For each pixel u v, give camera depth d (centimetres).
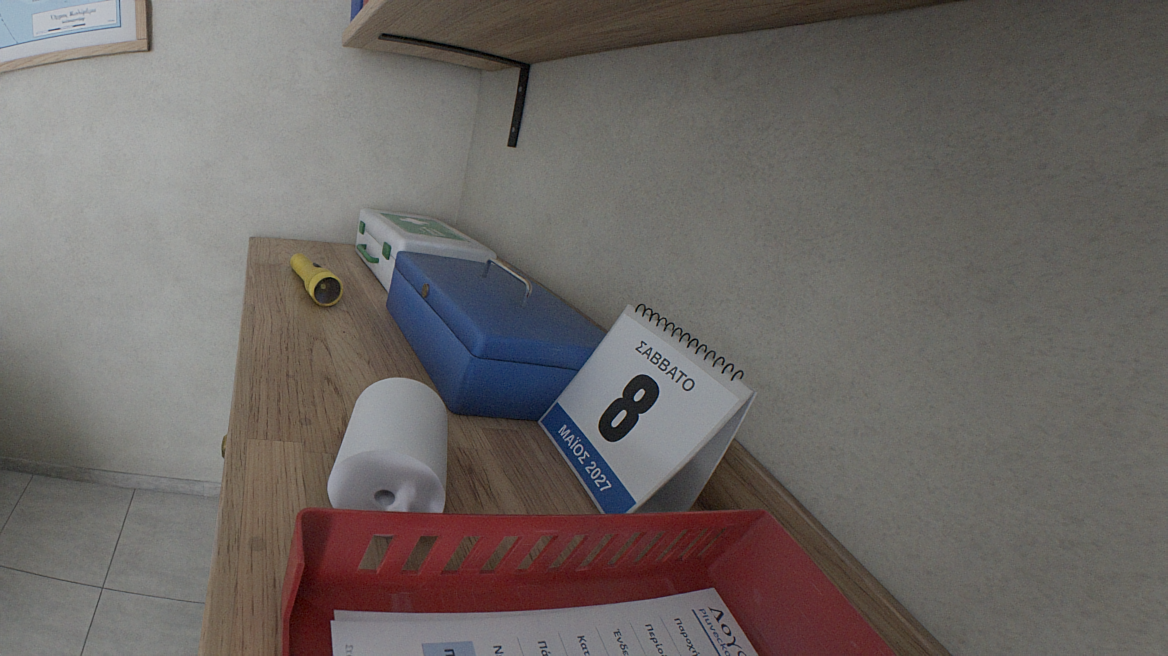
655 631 14.1
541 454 27.9
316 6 56.0
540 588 18.2
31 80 70.3
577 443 26.1
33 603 102.9
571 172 39.1
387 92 63.2
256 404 34.3
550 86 39.4
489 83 54.7
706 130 18.9
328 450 29.5
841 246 10.1
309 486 26.7
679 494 19.6
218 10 59.1
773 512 14.4
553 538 16.4
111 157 79.2
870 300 8.7
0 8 60.2
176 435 123.0
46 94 72.0
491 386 30.1
